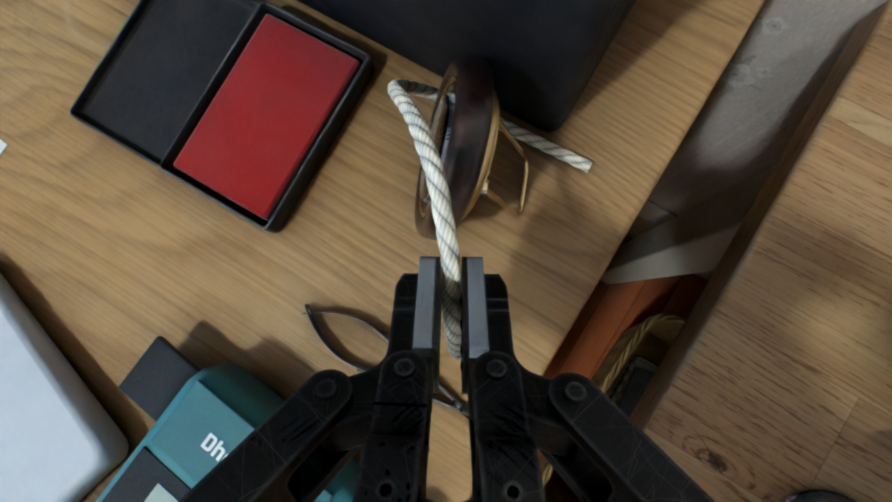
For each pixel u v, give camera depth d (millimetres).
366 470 95
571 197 252
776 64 399
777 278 253
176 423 212
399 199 260
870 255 251
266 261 262
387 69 270
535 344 245
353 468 225
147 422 257
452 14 196
